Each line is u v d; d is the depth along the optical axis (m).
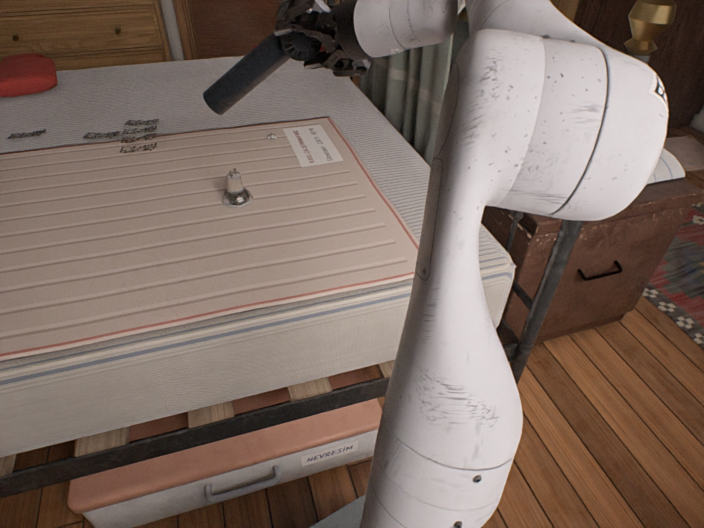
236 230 0.896
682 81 2.466
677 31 2.252
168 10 2.908
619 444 1.176
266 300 0.752
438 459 0.276
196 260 0.826
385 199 0.990
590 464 1.134
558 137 0.219
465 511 0.286
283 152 1.145
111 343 0.697
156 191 0.997
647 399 1.280
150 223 0.908
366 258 0.839
